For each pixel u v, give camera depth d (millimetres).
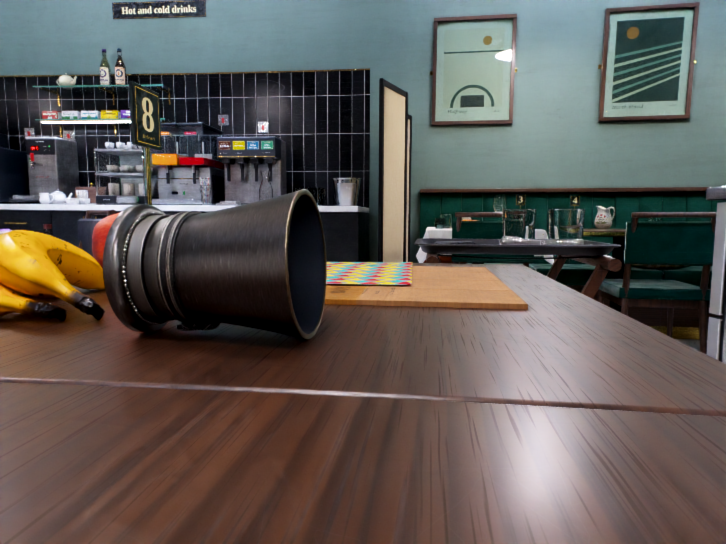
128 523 116
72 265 434
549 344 280
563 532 113
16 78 4603
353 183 3665
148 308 283
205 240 269
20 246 347
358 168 4312
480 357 253
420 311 377
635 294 2670
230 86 4378
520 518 118
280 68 4318
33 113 4616
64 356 253
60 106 4579
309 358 249
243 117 4390
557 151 4114
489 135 4165
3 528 115
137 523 116
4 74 4619
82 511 121
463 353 260
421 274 586
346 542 109
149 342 281
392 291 449
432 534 112
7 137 4593
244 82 4360
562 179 4129
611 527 116
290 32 4280
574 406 191
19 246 346
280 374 224
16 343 279
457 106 4160
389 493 128
